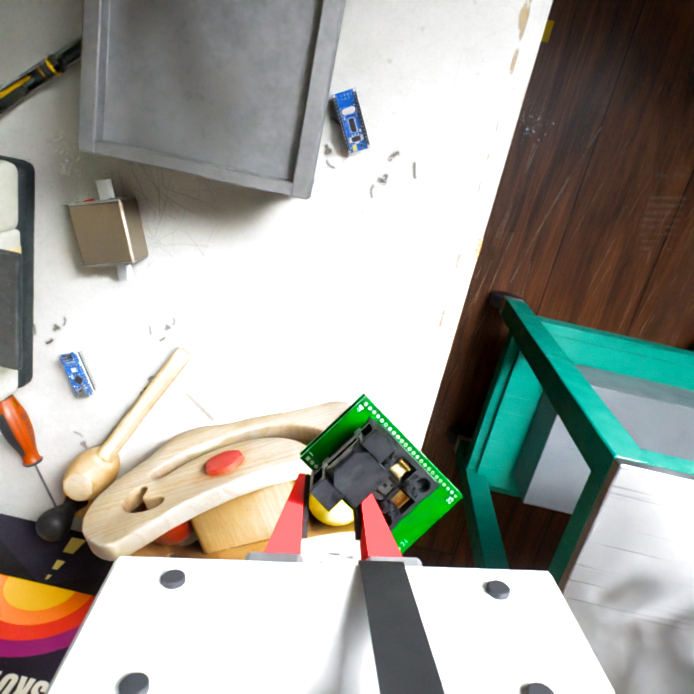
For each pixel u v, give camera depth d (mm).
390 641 122
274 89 368
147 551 474
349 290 482
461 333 1242
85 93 368
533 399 1042
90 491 497
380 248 468
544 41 1037
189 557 464
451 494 255
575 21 1022
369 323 491
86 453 520
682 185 1098
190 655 127
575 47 1036
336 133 440
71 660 124
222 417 536
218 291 493
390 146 440
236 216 470
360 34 416
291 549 183
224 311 499
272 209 465
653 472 534
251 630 134
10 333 427
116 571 150
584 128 1080
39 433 561
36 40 438
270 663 126
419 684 108
